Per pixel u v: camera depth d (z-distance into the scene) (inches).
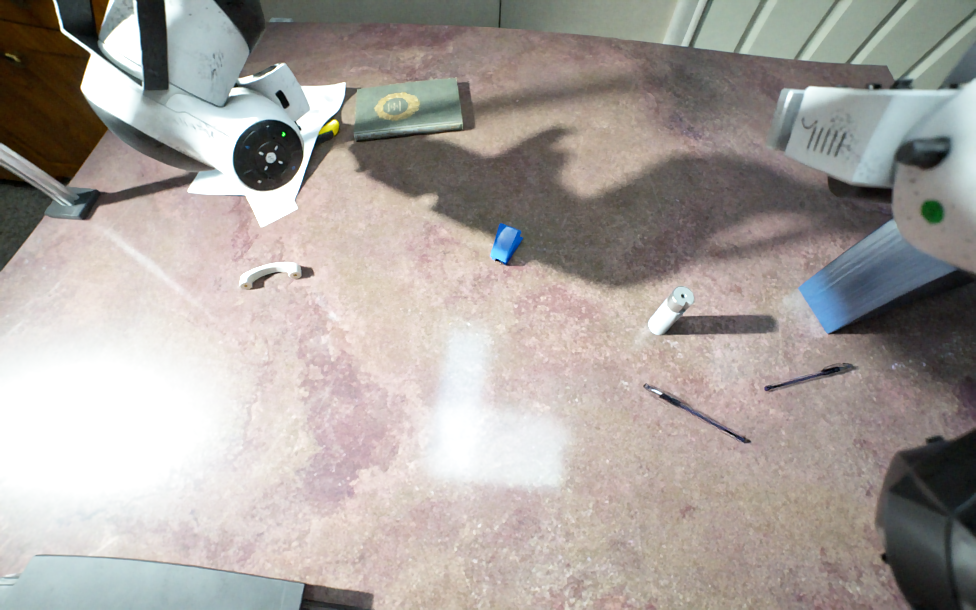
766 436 20.81
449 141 29.07
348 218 26.25
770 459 20.32
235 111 14.57
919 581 5.64
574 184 27.57
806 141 9.03
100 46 12.59
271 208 26.56
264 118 14.42
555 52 33.70
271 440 20.52
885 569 18.26
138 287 24.08
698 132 30.03
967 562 5.12
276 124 14.76
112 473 19.60
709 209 26.97
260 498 19.33
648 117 30.54
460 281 24.45
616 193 27.33
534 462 20.34
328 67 32.73
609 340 23.04
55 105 47.25
